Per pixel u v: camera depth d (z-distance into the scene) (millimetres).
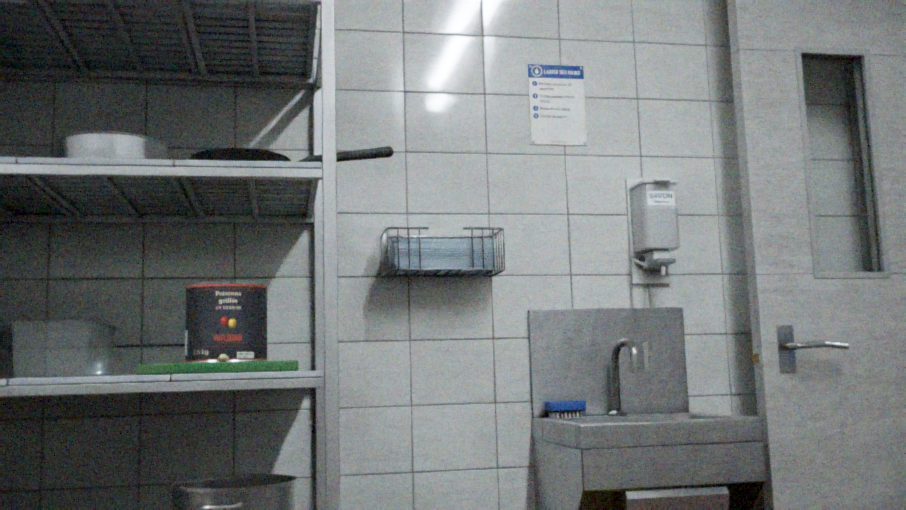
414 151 2210
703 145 2355
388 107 2214
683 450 1849
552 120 2283
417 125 2221
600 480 1809
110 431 1992
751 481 1867
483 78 2271
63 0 1707
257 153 1745
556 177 2267
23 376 1975
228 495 1649
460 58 2266
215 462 2023
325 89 1675
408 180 2197
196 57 2145
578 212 2265
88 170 1579
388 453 2095
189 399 2032
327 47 1687
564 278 2233
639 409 2206
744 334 2301
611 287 2253
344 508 2059
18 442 1955
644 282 2256
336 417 1594
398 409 2114
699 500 1836
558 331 2197
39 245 2020
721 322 2293
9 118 2047
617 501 2120
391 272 2108
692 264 2301
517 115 2272
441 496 2103
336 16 2222
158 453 2003
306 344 2096
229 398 2048
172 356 2038
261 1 1693
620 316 2231
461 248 2076
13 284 1998
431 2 2273
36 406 1972
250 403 2054
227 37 1912
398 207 2182
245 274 2093
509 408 2162
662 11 2388
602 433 1822
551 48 2315
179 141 2109
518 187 2245
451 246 2071
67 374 1992
